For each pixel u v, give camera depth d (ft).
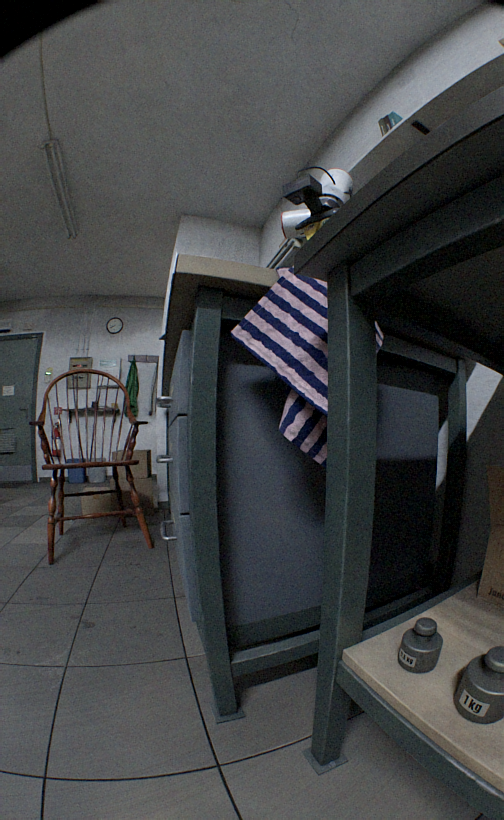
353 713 1.508
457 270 0.826
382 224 0.653
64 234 5.588
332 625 1.003
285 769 1.060
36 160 2.425
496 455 2.116
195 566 1.333
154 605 2.774
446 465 2.610
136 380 11.405
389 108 2.198
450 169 0.386
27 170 2.551
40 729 0.857
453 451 2.298
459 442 2.242
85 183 3.925
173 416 1.799
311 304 1.281
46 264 6.728
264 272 1.259
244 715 1.467
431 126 1.430
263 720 1.451
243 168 4.767
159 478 6.956
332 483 1.000
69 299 9.556
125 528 5.307
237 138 3.750
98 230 6.018
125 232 6.528
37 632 1.787
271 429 1.632
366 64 1.710
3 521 4.474
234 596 1.602
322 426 1.375
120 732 1.114
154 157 3.857
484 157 0.315
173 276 1.089
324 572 1.055
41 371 9.433
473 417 2.310
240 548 1.600
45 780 0.529
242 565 1.613
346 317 0.887
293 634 2.500
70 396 10.270
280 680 1.865
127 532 5.082
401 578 2.273
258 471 1.617
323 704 1.055
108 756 0.898
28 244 5.251
